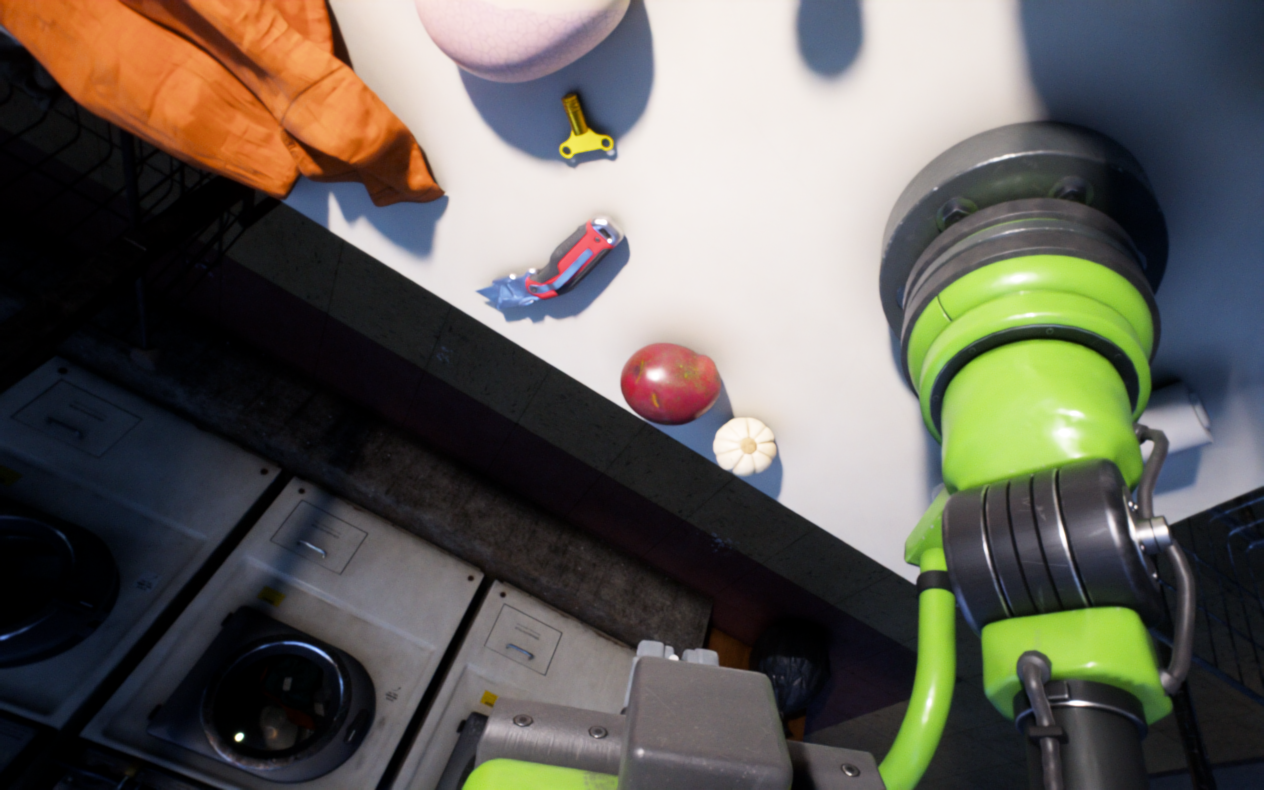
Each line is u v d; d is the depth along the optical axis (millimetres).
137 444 1997
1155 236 438
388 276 1836
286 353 2164
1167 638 1013
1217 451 594
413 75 527
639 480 2192
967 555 315
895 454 685
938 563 536
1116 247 393
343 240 1784
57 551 1758
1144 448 548
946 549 322
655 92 493
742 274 582
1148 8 397
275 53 465
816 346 616
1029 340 366
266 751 1791
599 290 629
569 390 1980
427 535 2273
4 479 1817
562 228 592
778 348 628
